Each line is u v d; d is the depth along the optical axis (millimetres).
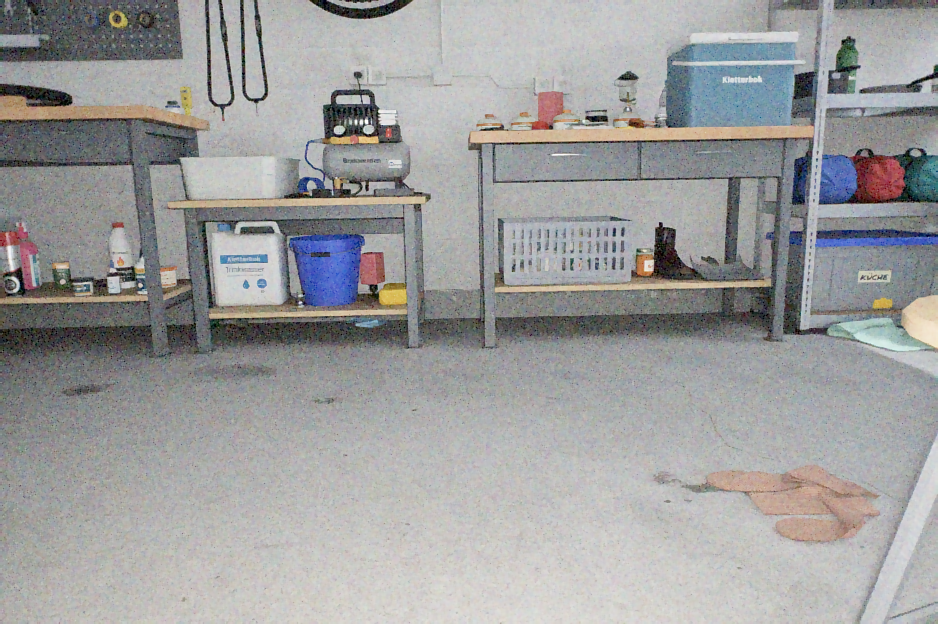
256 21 2728
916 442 1562
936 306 583
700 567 1079
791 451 1524
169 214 2939
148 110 2292
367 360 2364
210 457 1548
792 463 1461
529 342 2584
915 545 585
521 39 2846
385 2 2805
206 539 1190
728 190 2914
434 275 3023
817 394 1915
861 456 1491
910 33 2886
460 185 2950
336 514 1272
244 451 1579
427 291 3033
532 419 1756
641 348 2463
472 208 2970
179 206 2369
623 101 2664
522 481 1397
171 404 1927
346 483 1402
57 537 1206
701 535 1175
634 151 2393
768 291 2568
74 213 2928
